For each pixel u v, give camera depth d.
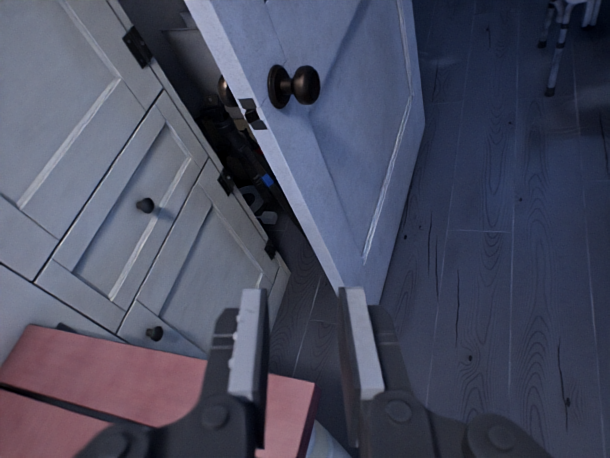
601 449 0.967
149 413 0.504
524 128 1.562
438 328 1.234
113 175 0.784
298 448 0.433
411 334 1.247
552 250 1.266
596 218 1.283
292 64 0.692
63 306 0.706
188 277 1.004
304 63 0.729
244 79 0.583
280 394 0.470
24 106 0.639
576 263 1.223
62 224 0.697
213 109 1.135
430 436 0.084
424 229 1.440
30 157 0.651
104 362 0.567
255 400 0.096
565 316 1.150
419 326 1.254
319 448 0.572
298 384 0.470
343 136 0.954
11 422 0.556
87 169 0.734
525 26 1.889
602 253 1.218
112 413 0.519
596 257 1.216
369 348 0.104
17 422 0.553
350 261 1.039
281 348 1.345
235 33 0.550
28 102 0.644
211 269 1.085
